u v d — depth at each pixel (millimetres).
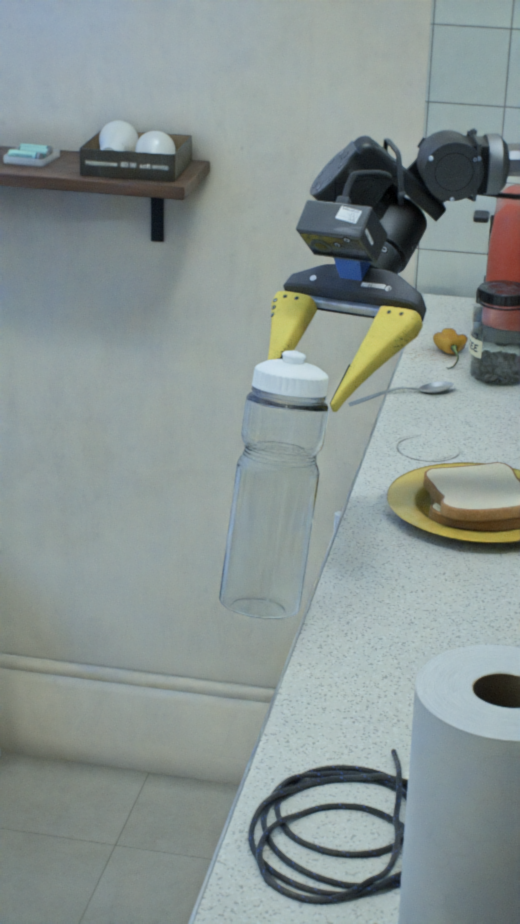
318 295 1547
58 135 2514
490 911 1029
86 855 2703
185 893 2622
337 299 1539
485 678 1046
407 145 2416
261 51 2404
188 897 2614
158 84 2453
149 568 2779
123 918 2564
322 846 1249
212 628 2800
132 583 2797
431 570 1671
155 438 2682
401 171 1541
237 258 2535
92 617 2839
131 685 2867
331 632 1553
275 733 1396
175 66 2438
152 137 2359
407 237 1551
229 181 2490
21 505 2780
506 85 2354
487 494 1765
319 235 1481
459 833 1015
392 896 1207
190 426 2661
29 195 2561
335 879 1215
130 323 2612
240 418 2638
